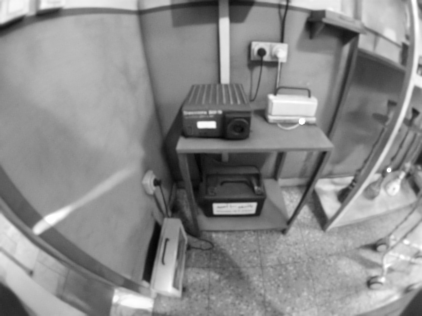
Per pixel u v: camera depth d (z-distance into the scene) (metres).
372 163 0.603
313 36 0.642
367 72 0.724
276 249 0.935
